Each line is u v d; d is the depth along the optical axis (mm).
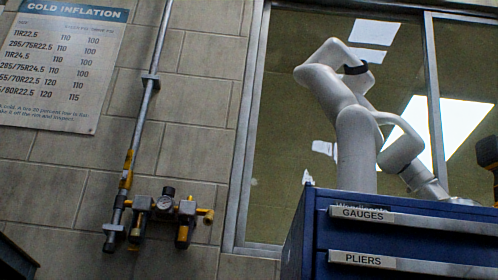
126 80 1741
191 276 1425
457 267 850
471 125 3694
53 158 1585
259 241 6707
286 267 1180
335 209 891
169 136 1641
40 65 1752
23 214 1492
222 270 1437
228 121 1679
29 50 1781
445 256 894
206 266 1440
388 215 890
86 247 1452
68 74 1738
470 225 888
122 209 1456
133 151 1524
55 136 1623
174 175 1574
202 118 1680
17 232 1465
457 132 3796
